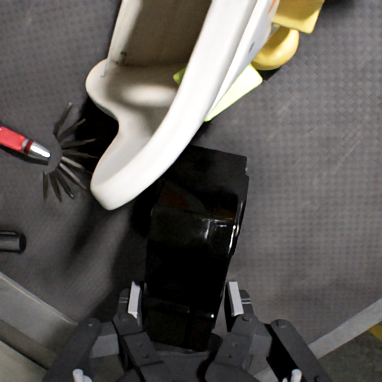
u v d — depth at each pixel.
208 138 0.301
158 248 0.234
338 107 0.273
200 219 0.232
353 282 0.351
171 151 0.106
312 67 0.262
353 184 0.301
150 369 0.195
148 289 0.262
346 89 0.265
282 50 0.239
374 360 1.349
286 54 0.243
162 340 0.278
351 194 0.306
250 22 0.122
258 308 0.385
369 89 0.262
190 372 0.206
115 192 0.114
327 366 1.396
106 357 0.469
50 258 0.395
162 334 0.275
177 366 0.209
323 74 0.263
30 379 1.629
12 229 0.383
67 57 0.284
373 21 0.238
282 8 0.159
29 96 0.305
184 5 0.235
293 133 0.288
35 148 0.317
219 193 0.249
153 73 0.246
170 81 0.222
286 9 0.158
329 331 0.389
